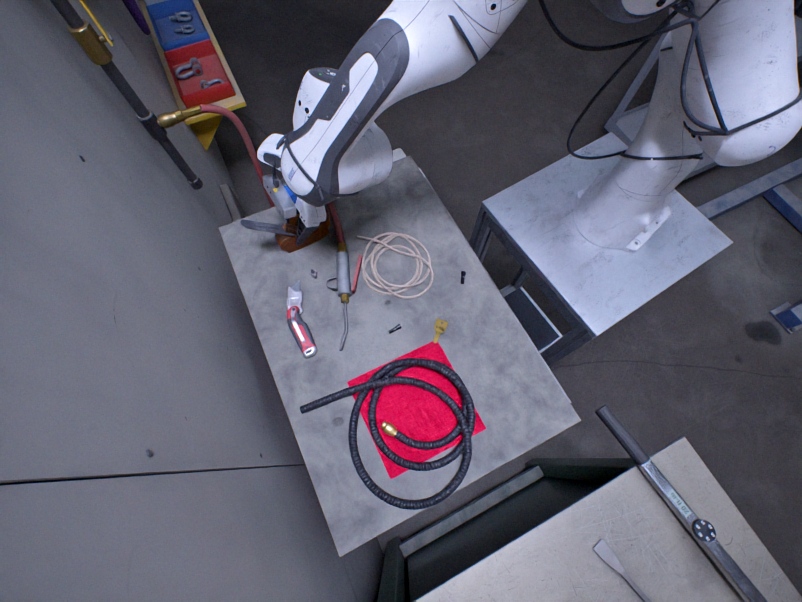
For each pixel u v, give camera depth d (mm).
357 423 676
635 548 677
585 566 666
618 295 777
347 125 437
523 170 2144
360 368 714
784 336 1786
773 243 1979
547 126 2273
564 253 813
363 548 1121
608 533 686
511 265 1913
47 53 529
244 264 794
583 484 1079
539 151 2198
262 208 2027
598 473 987
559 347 894
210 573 366
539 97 2364
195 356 559
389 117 2286
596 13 2684
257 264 795
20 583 204
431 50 385
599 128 2271
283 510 628
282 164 507
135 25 1313
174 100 1409
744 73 443
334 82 426
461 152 2189
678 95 552
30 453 242
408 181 881
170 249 659
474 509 1344
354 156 519
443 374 686
